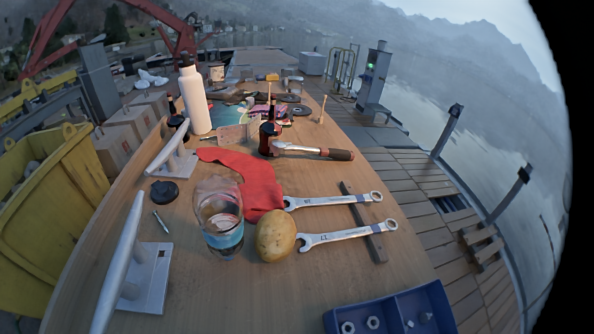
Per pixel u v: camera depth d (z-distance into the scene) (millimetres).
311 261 274
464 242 789
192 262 286
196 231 332
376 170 1578
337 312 204
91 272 262
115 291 185
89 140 1124
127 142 1678
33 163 1077
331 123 640
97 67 2437
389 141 1951
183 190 416
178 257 293
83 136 1022
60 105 1890
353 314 198
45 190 763
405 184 1397
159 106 2355
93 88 2434
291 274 261
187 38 5442
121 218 358
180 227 340
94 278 255
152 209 376
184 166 469
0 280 398
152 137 535
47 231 747
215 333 203
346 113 2606
